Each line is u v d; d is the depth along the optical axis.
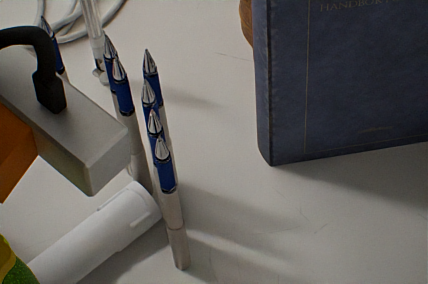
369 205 0.628
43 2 0.741
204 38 0.715
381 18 0.539
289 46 0.548
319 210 0.629
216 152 0.659
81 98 0.387
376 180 0.639
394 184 0.636
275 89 0.579
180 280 0.607
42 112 0.383
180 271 0.610
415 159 0.646
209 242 0.621
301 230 0.621
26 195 0.649
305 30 0.538
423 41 0.561
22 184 0.654
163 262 0.614
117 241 0.602
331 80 0.580
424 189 0.632
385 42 0.557
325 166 0.647
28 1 0.748
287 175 0.645
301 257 0.610
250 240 0.620
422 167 0.642
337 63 0.567
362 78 0.583
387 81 0.589
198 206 0.636
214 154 0.658
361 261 0.606
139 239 0.625
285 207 0.632
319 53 0.557
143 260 0.616
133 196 0.608
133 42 0.718
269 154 0.637
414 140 0.649
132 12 0.734
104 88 0.695
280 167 0.649
